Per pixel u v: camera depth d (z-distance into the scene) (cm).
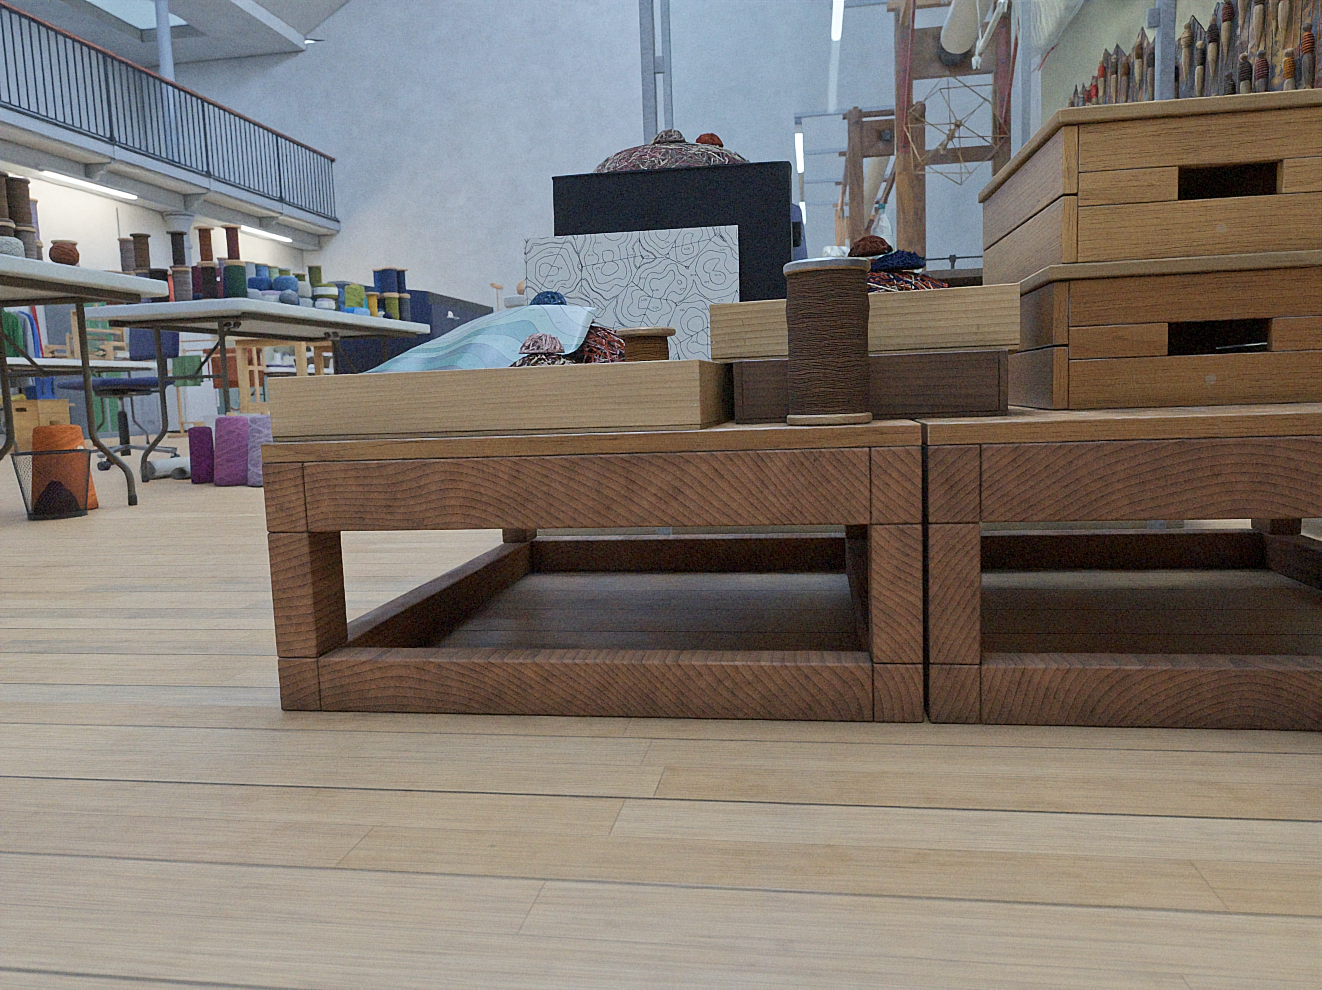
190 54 1626.2
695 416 88.6
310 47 1624.4
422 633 123.6
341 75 1621.0
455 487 92.9
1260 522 152.2
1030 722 86.5
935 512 85.8
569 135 1569.9
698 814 71.1
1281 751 78.7
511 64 1572.4
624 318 132.2
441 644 123.2
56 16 1450.1
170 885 63.4
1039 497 84.2
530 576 167.3
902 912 56.9
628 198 132.7
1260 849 62.8
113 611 151.0
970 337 97.2
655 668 91.7
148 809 75.7
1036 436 83.9
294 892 61.9
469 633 128.4
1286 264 98.1
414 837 69.1
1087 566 156.4
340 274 1660.4
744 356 105.1
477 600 143.9
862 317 87.6
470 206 1609.8
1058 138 102.6
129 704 102.9
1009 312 95.7
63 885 64.0
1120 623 121.0
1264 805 69.1
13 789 80.7
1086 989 49.2
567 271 133.7
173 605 153.9
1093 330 102.7
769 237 130.8
